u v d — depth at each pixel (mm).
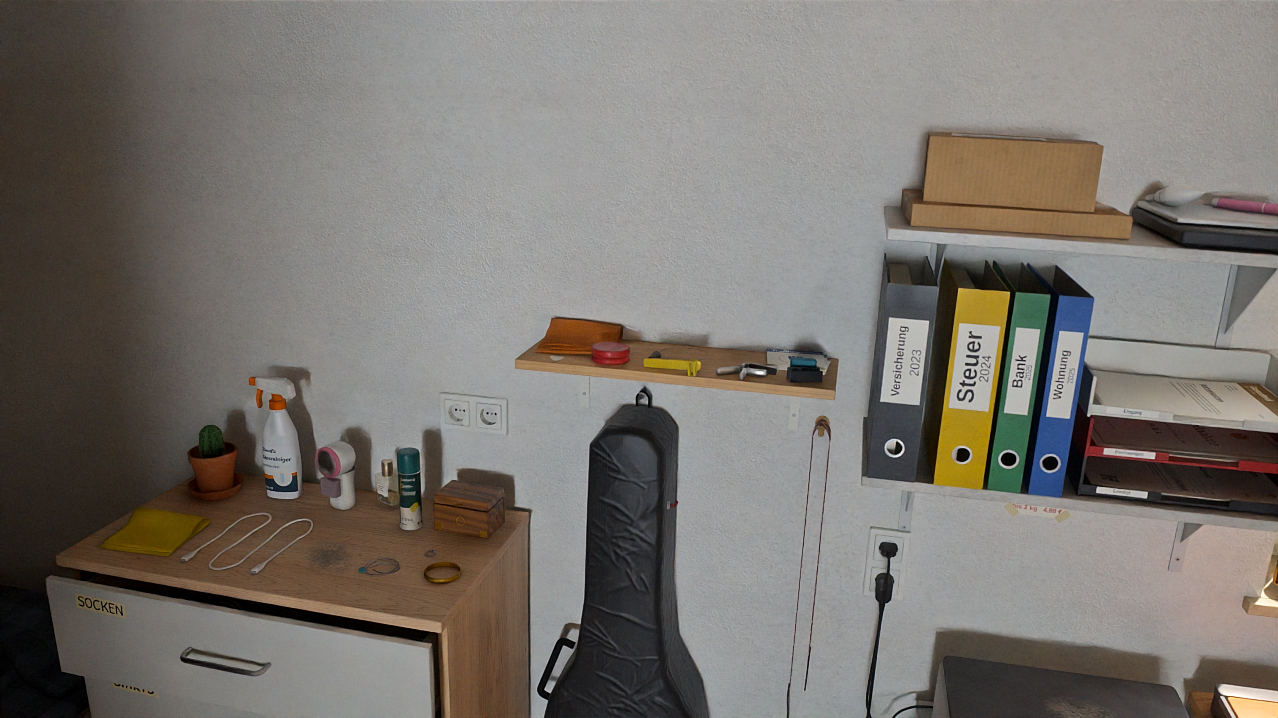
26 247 2157
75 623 1742
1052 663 1862
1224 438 1514
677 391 1888
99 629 1731
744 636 2001
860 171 1697
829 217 1731
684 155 1760
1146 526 1748
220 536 1859
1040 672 1726
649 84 1740
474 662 1778
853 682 1972
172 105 1973
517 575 1984
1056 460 1517
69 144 2057
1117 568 1782
